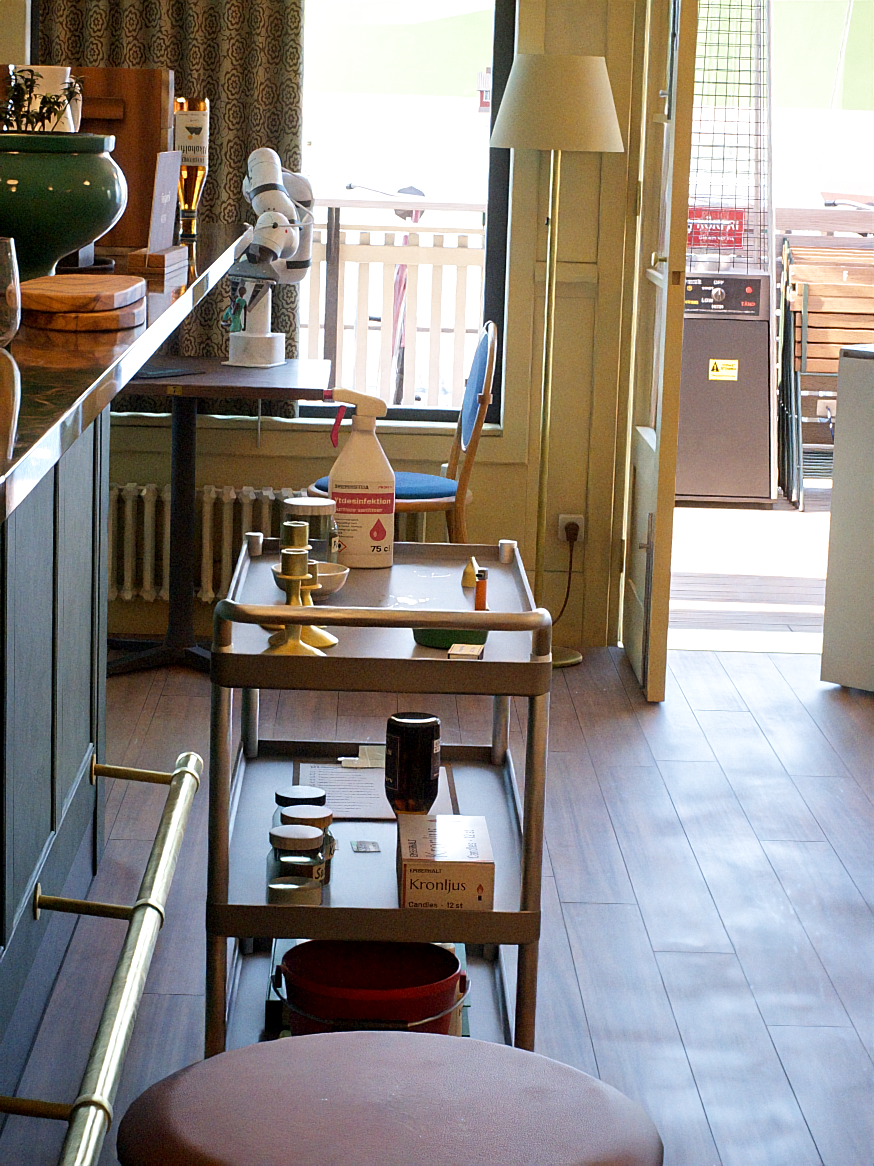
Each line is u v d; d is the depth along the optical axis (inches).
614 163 274.78
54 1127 146.83
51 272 124.66
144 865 197.49
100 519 190.04
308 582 129.62
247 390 249.05
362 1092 70.67
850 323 391.64
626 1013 168.77
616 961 179.03
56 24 273.17
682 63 245.86
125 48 273.46
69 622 175.24
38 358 94.52
